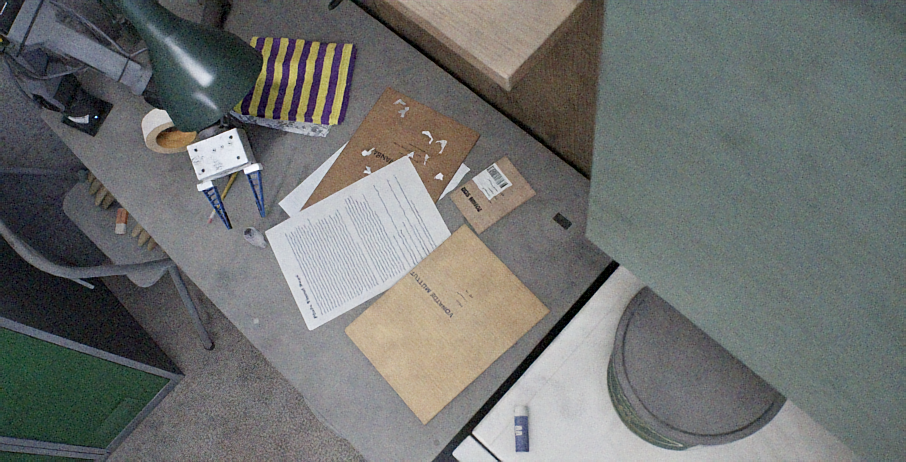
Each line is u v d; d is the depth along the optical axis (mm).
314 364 1322
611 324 859
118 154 1517
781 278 353
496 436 837
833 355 376
